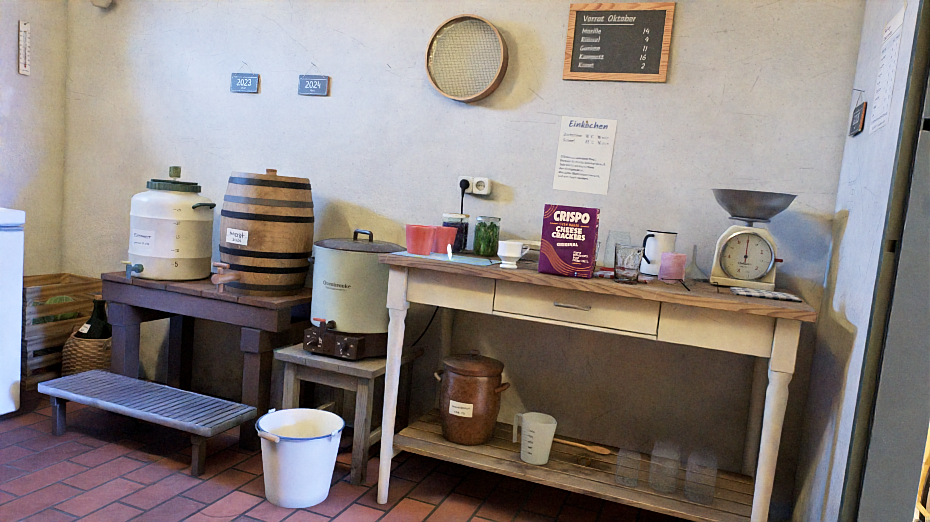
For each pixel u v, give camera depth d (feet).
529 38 8.290
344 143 9.314
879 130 5.672
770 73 7.359
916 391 4.860
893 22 5.661
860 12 7.020
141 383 8.682
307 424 7.750
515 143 8.440
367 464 8.342
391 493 7.608
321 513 6.998
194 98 10.189
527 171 8.408
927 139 4.737
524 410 8.625
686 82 7.674
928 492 6.904
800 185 7.325
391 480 7.948
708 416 7.823
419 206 8.968
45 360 10.036
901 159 4.843
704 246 7.718
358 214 9.307
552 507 7.633
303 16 9.417
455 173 8.754
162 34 10.329
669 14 7.651
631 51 7.839
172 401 8.118
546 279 6.363
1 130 10.211
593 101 8.061
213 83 10.044
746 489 6.986
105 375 8.871
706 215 7.689
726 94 7.531
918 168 4.768
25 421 8.690
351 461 8.387
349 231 9.375
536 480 6.795
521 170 8.435
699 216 7.717
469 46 8.574
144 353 10.881
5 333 8.417
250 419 8.368
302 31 9.438
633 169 7.946
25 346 9.736
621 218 8.032
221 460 8.062
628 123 7.932
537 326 8.491
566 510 7.591
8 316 8.427
